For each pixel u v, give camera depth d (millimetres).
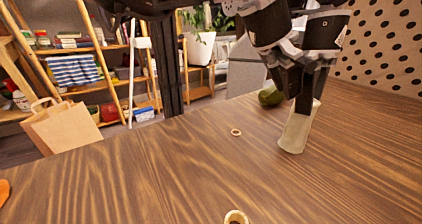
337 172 310
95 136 1322
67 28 1416
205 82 2507
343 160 335
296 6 291
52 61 1152
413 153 355
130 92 1495
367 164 327
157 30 450
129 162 323
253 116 466
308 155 345
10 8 1219
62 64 1192
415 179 301
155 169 311
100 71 1519
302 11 273
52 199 261
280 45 206
